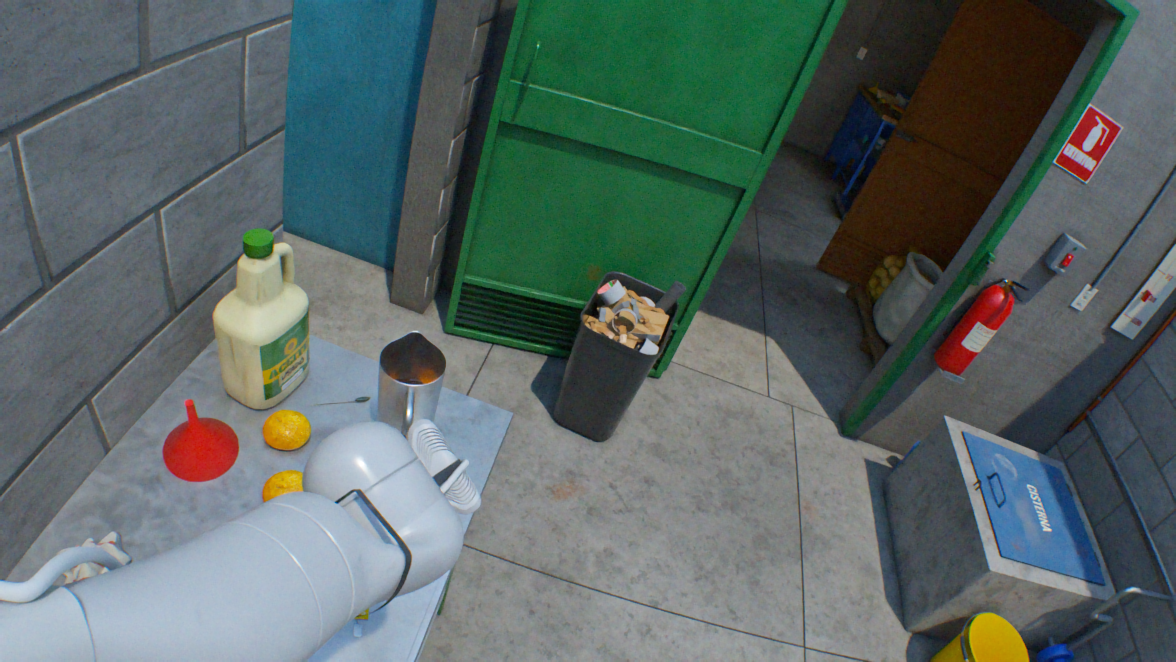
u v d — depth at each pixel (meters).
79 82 0.511
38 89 0.459
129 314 0.740
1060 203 1.874
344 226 2.569
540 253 2.240
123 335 0.739
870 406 2.587
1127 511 1.929
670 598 1.850
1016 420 2.471
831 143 5.888
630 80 1.826
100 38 0.514
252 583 0.198
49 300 0.576
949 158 3.289
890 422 2.622
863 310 3.477
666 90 1.847
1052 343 2.206
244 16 0.746
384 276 2.622
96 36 0.507
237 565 0.200
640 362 1.964
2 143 0.440
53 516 0.661
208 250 0.890
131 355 0.772
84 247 0.611
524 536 1.880
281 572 0.213
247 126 0.870
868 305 3.548
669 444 2.365
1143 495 1.875
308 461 0.328
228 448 0.830
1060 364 2.253
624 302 2.107
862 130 5.239
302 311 0.895
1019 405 2.421
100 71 0.535
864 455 2.646
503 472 2.045
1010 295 2.021
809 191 5.062
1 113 0.424
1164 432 1.868
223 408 0.899
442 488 0.476
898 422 2.613
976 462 2.068
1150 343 2.058
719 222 2.158
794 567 2.068
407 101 2.174
